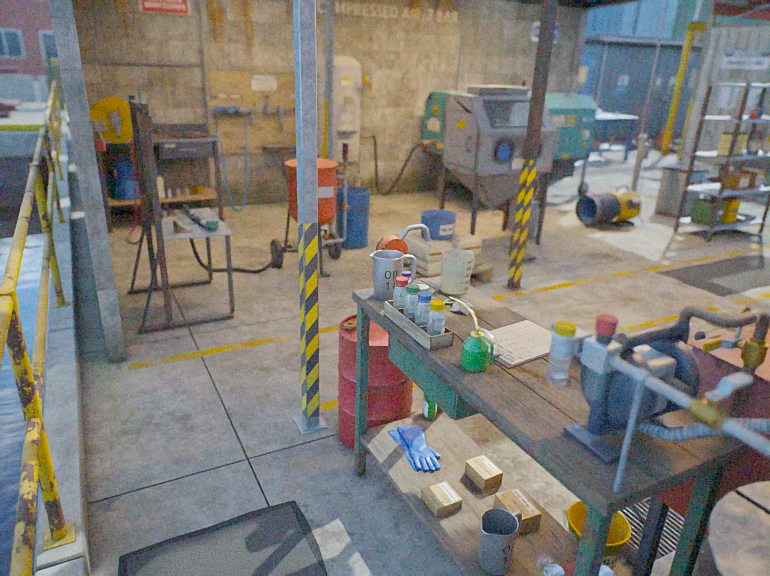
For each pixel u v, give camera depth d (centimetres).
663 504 174.0
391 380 253.9
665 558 194.9
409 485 217.2
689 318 135.7
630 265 541.5
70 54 277.6
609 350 116.8
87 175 299.0
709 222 631.1
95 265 316.0
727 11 1101.0
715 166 897.3
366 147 759.7
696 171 704.8
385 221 661.5
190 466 256.1
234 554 211.6
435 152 745.0
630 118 1133.7
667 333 132.8
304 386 277.5
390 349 211.9
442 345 180.5
